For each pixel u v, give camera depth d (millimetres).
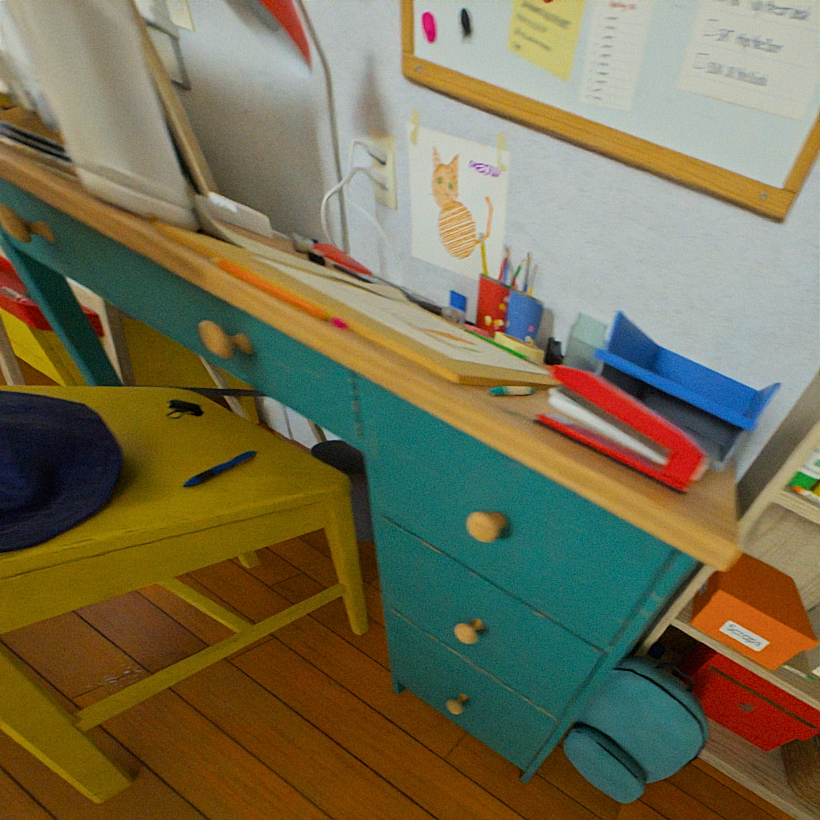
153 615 663
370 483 377
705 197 531
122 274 368
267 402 1264
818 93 434
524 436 242
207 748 542
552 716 476
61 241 384
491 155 614
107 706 409
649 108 500
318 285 358
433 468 320
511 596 374
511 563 343
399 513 380
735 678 764
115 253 355
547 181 602
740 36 436
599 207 590
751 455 689
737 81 455
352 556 636
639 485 247
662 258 590
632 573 285
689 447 249
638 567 279
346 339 266
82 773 420
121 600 663
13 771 453
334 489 524
